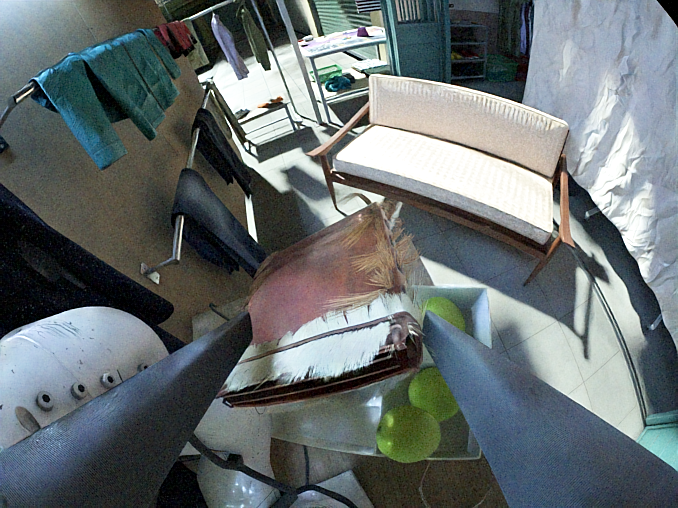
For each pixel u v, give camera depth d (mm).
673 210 414
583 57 542
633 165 597
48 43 215
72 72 251
